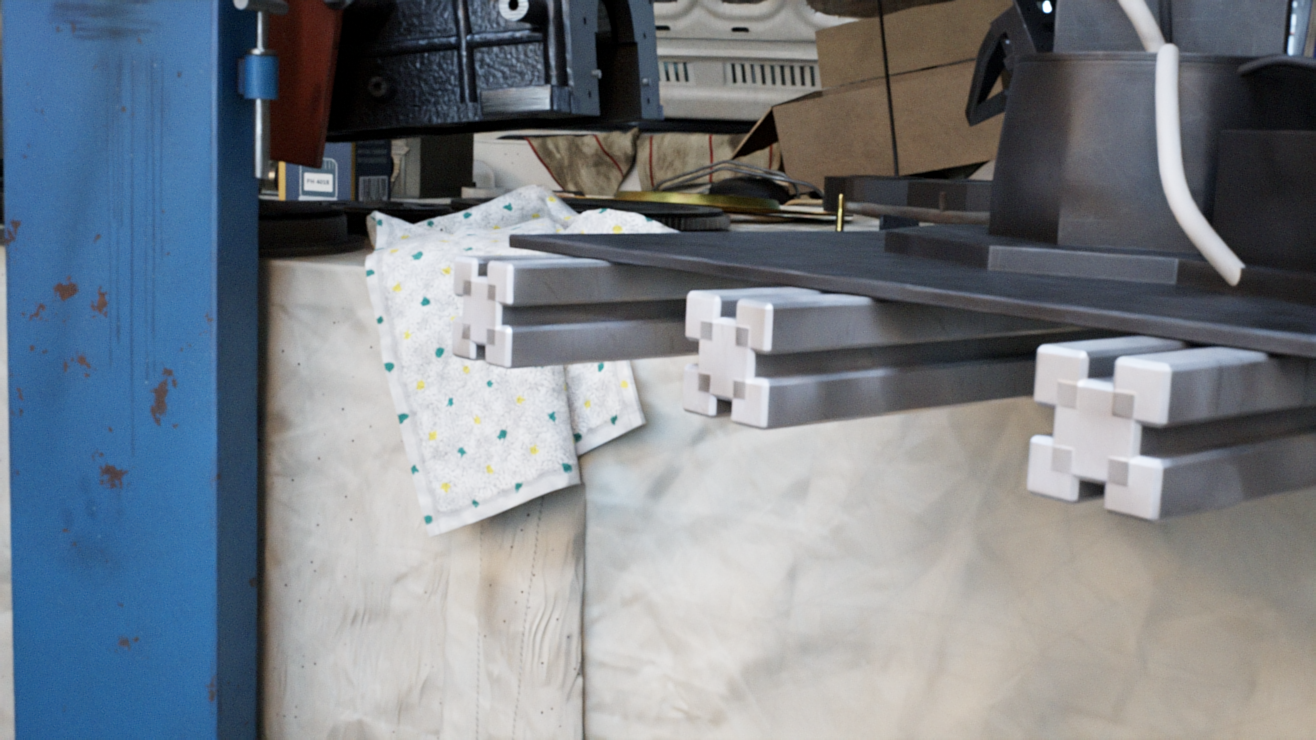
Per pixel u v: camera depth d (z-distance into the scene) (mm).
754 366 504
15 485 1008
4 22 968
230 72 947
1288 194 526
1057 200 615
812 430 904
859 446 894
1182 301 495
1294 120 598
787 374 514
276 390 1028
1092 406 407
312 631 1034
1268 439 431
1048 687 862
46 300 985
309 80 1068
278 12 961
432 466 945
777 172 3048
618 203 1706
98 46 953
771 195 3105
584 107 1099
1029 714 866
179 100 943
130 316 970
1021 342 590
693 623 941
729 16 3482
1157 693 846
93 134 961
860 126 3025
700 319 520
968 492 873
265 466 1034
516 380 929
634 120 1259
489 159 3636
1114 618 849
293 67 1070
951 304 500
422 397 950
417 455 947
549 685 963
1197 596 835
